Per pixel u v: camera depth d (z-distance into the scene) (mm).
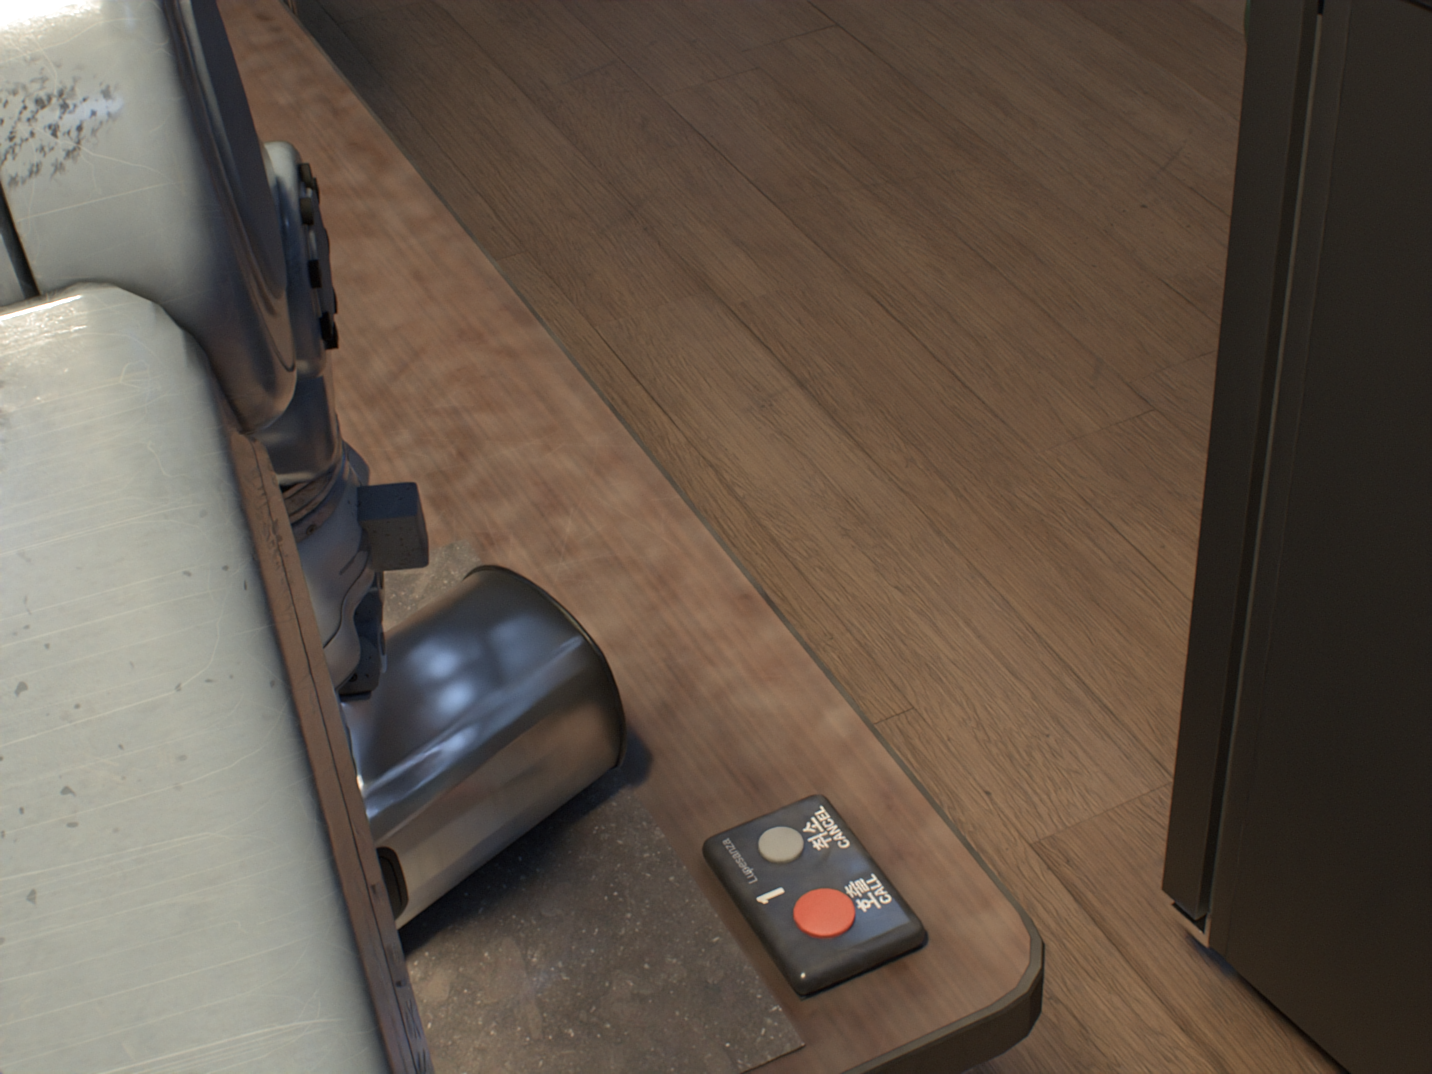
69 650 274
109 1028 267
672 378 2444
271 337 310
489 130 2906
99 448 278
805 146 2824
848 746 978
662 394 2422
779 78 2971
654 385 2436
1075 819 1904
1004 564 2169
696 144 2845
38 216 279
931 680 2049
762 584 2167
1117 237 2616
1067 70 2943
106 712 273
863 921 881
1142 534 2191
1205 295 2511
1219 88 2882
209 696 275
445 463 1155
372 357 1235
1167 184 2703
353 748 857
